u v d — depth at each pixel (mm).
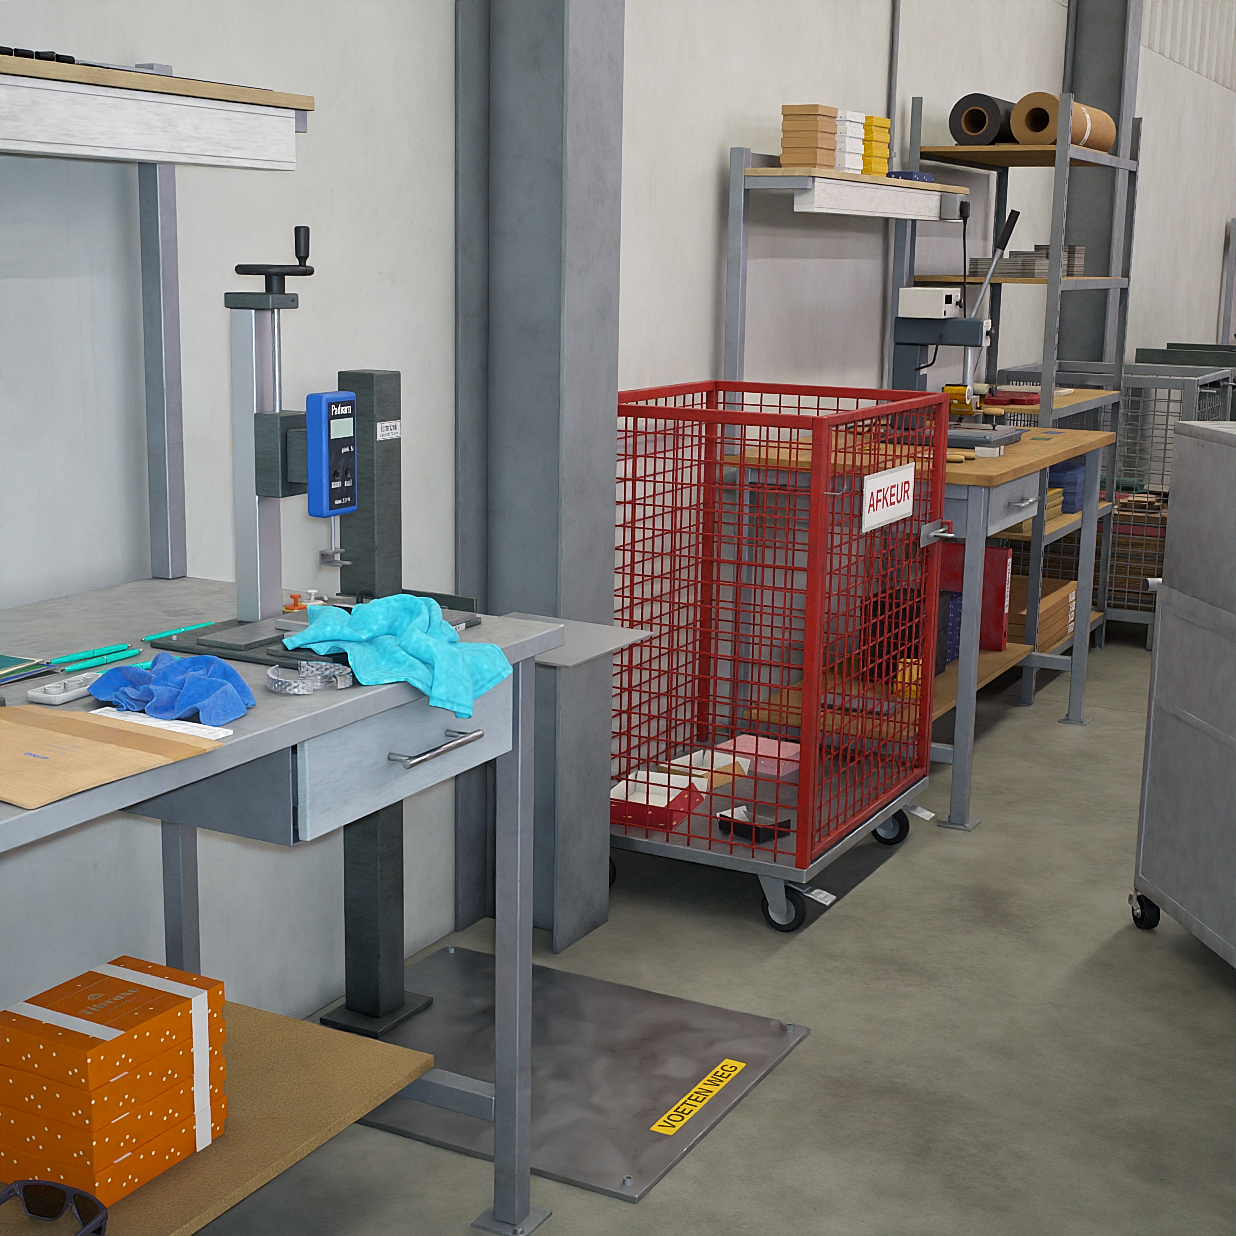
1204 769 3576
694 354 4510
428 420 3490
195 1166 2368
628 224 4127
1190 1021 3407
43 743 1840
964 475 4352
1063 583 6345
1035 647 5743
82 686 2074
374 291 3289
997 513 4493
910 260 5716
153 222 2682
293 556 3162
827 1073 3163
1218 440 3504
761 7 4639
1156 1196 2768
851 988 3531
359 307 3254
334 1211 2681
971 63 6209
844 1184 2787
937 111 5948
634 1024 3320
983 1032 3342
